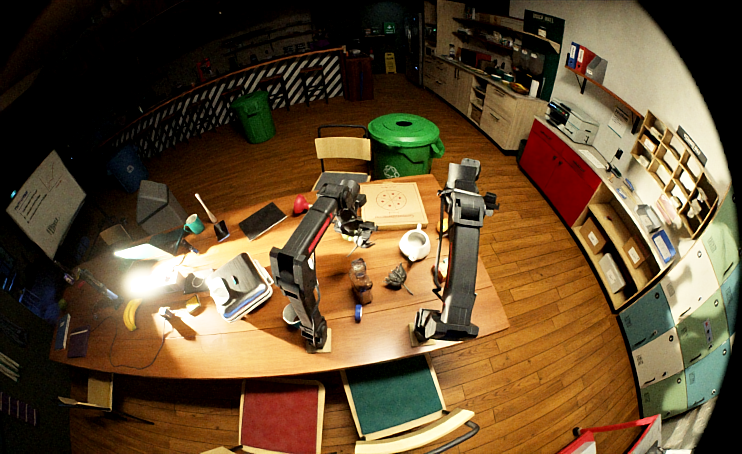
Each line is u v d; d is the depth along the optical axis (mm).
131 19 1000
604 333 1229
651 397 572
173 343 902
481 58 2422
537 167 2034
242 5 2745
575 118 1299
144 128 3612
